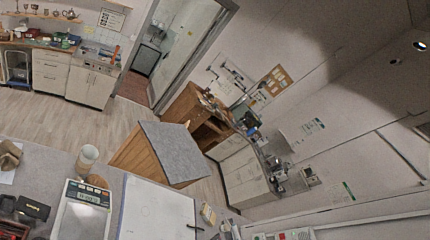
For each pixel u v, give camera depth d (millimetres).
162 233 572
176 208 634
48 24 1586
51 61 1700
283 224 375
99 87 1856
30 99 2214
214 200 1990
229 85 1431
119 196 621
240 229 635
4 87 2287
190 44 1411
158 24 2333
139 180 663
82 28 1563
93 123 2167
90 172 647
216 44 1082
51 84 2051
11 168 597
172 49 1921
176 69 1805
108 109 2379
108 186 590
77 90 1993
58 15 1348
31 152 646
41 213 484
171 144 976
